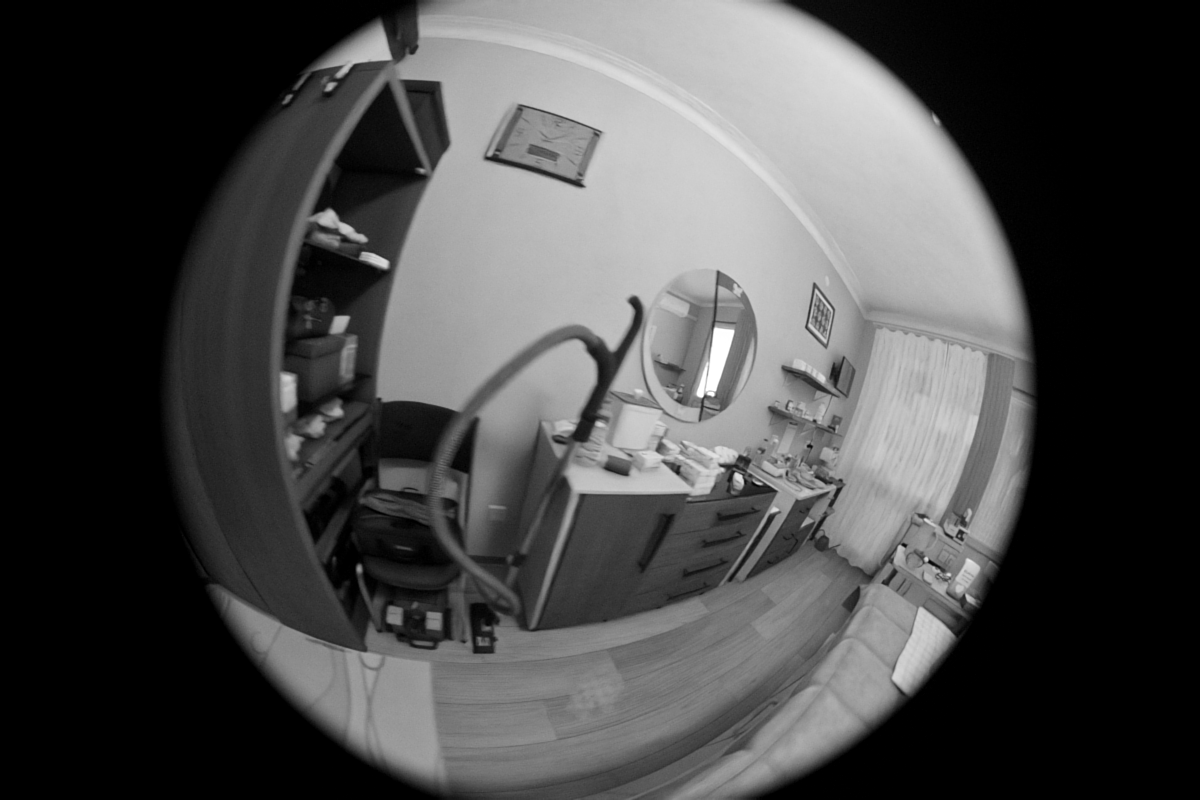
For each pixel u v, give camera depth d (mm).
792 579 1509
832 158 724
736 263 1256
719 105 769
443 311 866
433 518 492
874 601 447
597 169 886
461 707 432
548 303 999
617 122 827
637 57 586
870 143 455
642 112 836
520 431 1104
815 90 386
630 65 644
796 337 1623
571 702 585
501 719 438
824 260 1578
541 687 629
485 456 1078
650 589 987
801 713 165
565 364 1093
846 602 671
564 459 708
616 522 769
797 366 1529
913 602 686
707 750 273
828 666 271
